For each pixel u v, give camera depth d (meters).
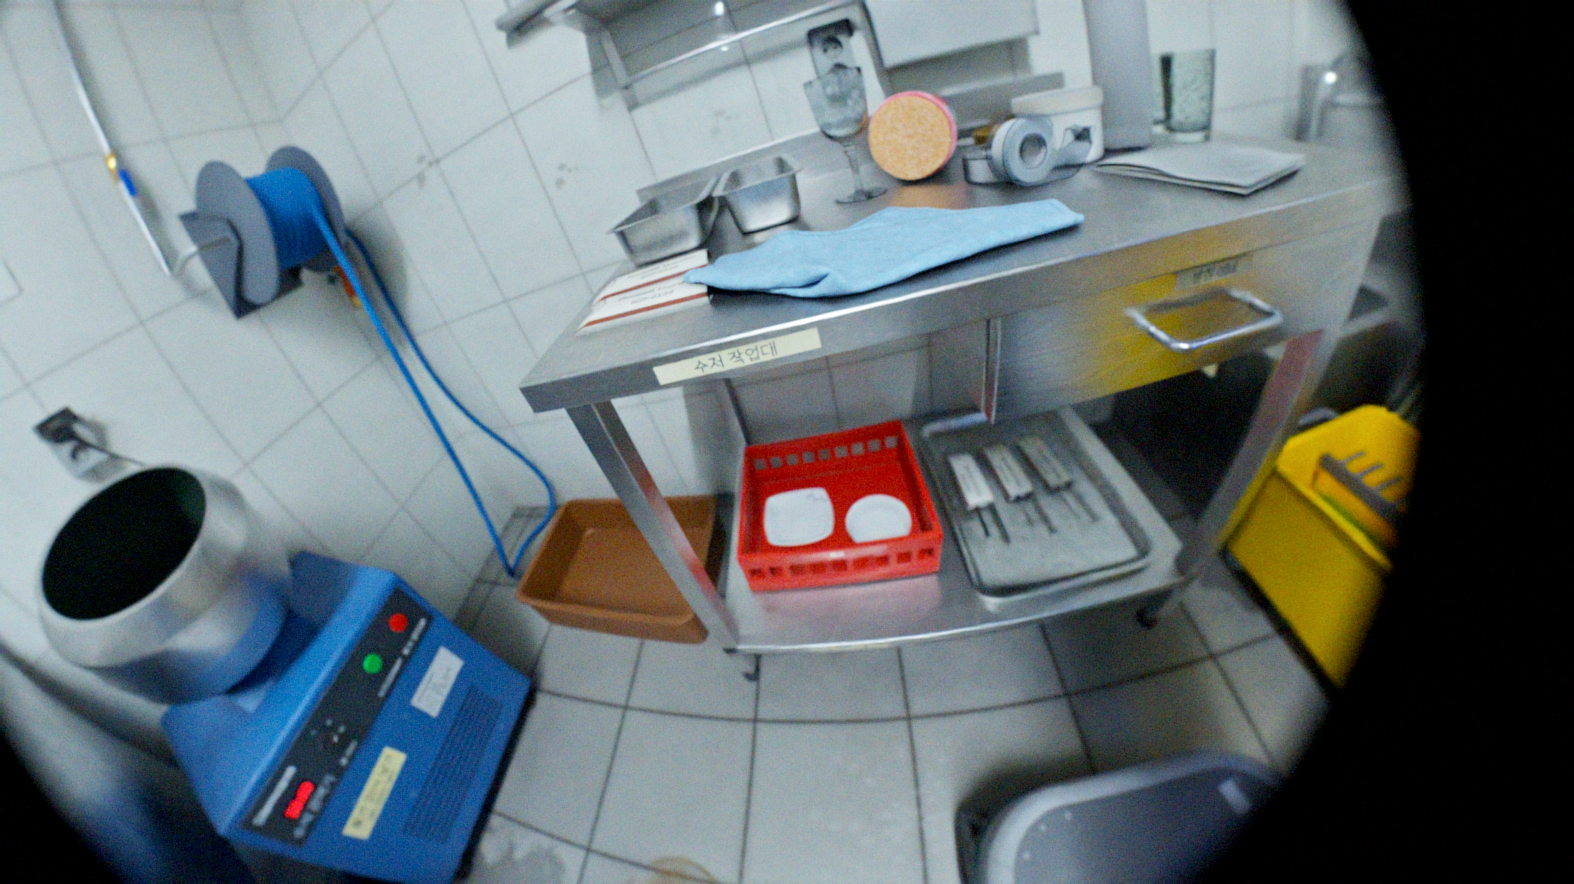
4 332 0.318
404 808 0.438
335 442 0.950
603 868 0.467
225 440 0.687
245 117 0.801
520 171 0.868
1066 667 0.479
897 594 0.611
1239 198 0.168
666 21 0.660
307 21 0.746
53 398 0.385
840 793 0.484
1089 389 0.271
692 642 0.837
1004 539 0.591
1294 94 0.348
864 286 0.275
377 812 0.399
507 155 0.854
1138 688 0.382
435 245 1.012
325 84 0.830
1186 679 0.343
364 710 0.464
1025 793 0.300
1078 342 0.256
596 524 1.278
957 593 0.562
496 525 1.422
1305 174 0.145
